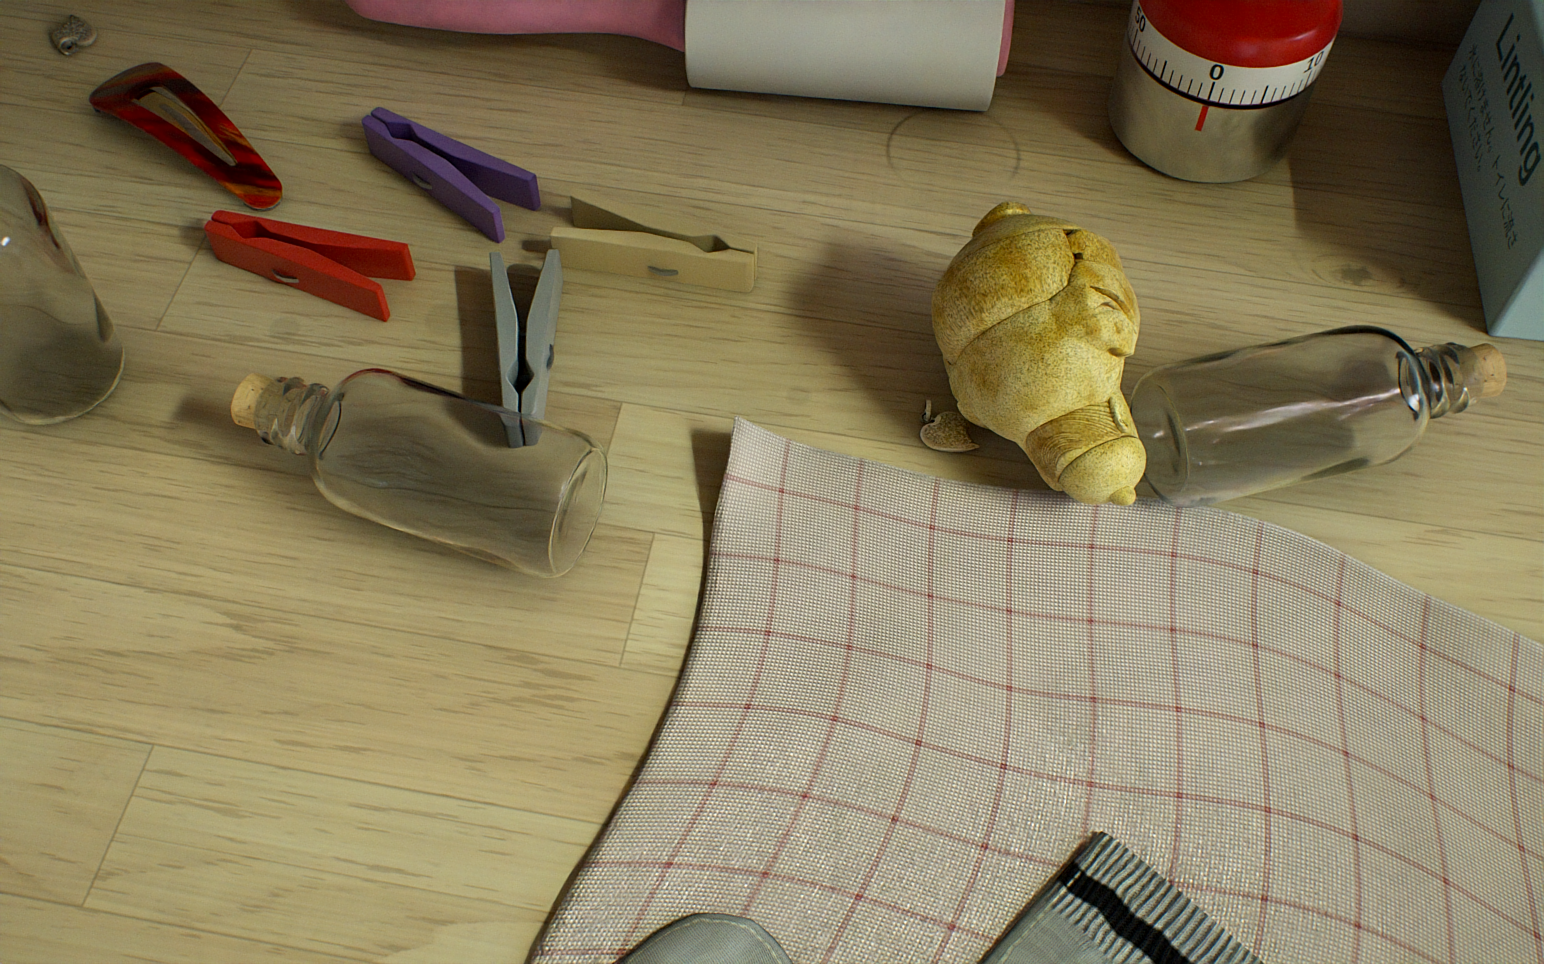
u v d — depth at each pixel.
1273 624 0.393
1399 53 0.522
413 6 0.487
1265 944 0.345
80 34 0.515
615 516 0.411
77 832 0.359
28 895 0.350
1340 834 0.361
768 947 0.342
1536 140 0.429
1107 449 0.386
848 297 0.456
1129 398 0.435
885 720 0.375
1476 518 0.413
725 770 0.367
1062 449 0.389
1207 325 0.451
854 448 0.424
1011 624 0.391
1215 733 0.375
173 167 0.484
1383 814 0.363
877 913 0.349
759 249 0.467
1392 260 0.467
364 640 0.388
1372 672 0.385
